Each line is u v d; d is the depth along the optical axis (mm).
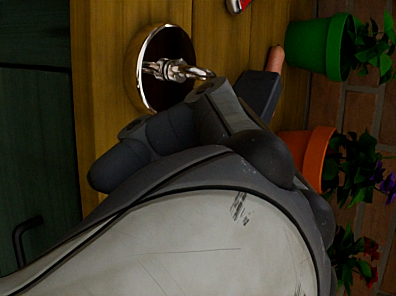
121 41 314
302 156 596
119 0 302
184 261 61
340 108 743
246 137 79
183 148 132
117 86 320
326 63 571
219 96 116
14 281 61
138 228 63
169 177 69
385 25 536
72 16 294
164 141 128
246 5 445
